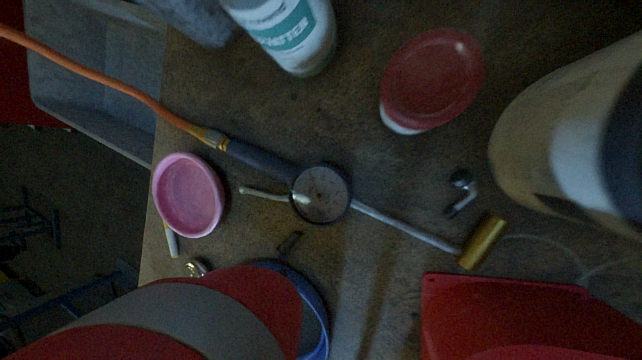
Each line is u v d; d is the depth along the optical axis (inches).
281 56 6.42
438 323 7.29
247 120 9.62
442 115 5.29
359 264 9.23
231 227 11.29
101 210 75.19
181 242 12.91
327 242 9.53
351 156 8.38
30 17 22.14
